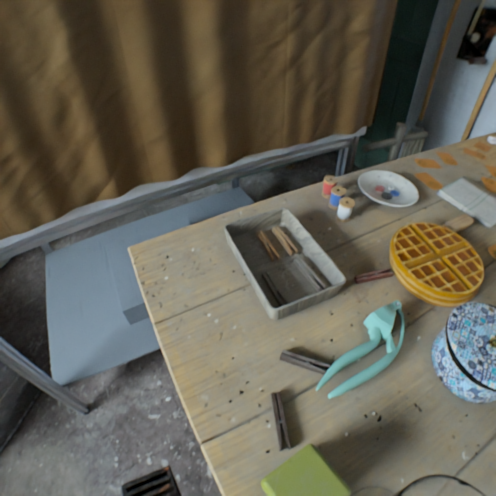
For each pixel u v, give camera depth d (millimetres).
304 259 523
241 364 401
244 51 478
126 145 506
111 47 387
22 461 955
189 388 379
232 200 1664
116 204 593
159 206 2035
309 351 411
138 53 402
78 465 960
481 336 314
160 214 1604
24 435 1023
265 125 600
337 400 360
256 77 520
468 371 285
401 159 776
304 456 266
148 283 503
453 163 766
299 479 251
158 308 468
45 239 559
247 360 405
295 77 545
